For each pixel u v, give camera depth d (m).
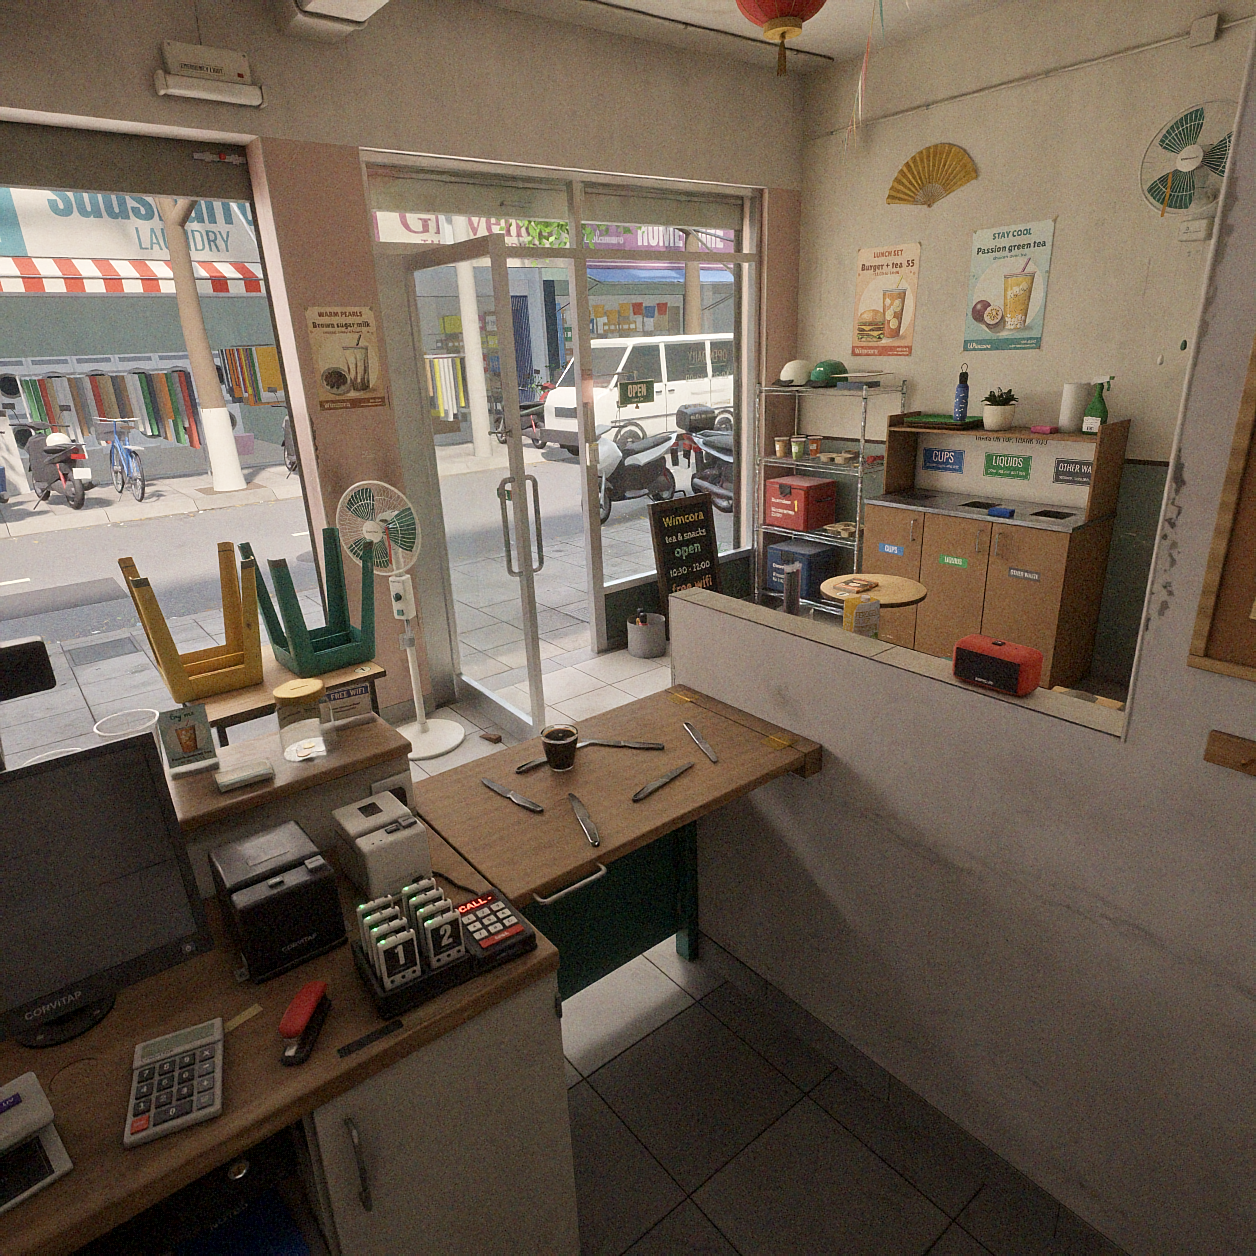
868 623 1.993
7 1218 0.955
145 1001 1.256
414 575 4.097
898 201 4.605
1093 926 1.510
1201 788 1.311
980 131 4.196
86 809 1.099
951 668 1.687
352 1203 1.196
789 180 5.008
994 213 4.234
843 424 5.250
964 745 1.629
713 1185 1.877
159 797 1.147
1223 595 1.212
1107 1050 1.549
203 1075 1.102
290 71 3.269
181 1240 1.051
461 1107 1.283
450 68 3.637
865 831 1.889
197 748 1.566
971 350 4.489
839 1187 1.862
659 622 5.034
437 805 1.744
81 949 1.087
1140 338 3.860
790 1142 1.967
